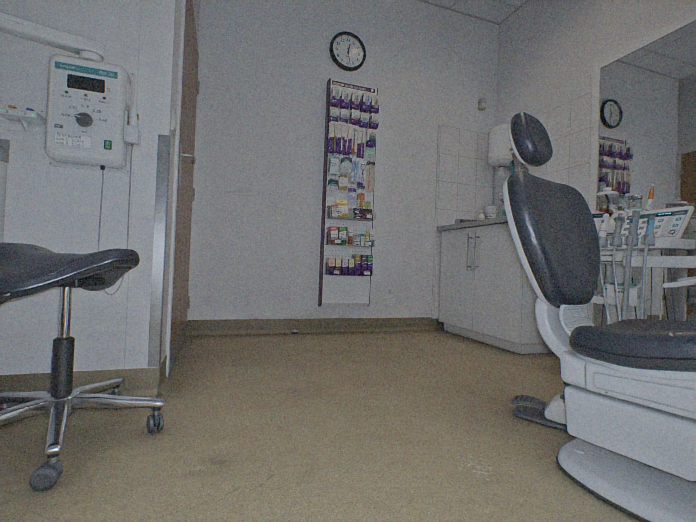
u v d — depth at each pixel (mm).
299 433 1183
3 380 1299
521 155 1285
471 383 1772
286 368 1903
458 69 3356
